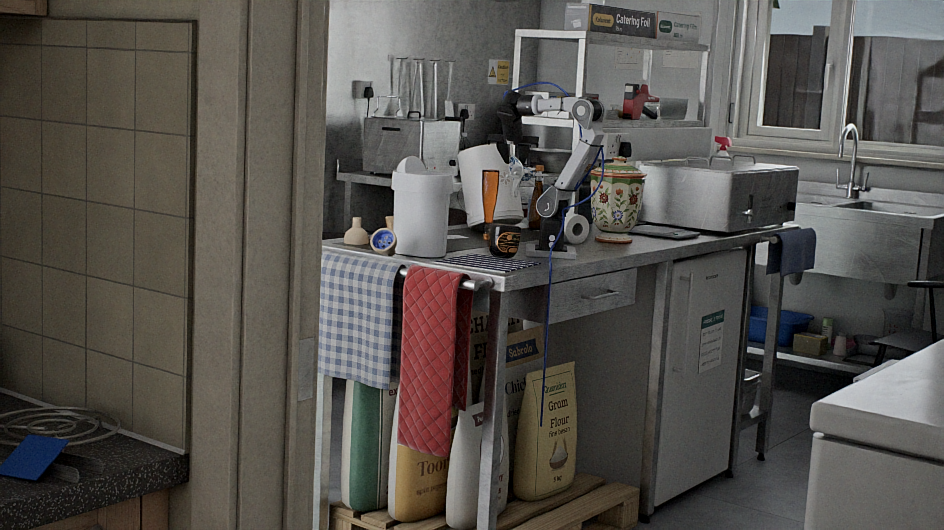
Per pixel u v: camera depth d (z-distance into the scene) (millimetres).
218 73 1414
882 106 8216
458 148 5717
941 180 5707
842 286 6042
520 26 6824
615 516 3808
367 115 5837
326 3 1494
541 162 6325
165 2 1482
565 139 6624
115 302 1584
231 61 1399
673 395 3928
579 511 3623
